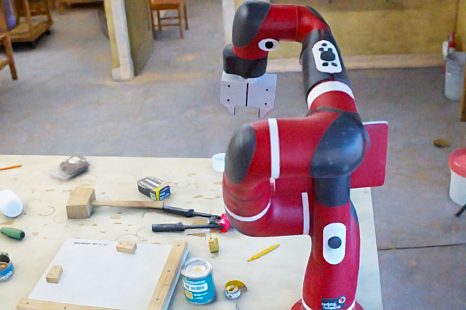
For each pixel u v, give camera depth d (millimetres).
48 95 5388
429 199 3409
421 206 3348
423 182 3589
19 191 2096
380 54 5479
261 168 937
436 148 3987
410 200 3414
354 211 1323
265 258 1674
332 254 1256
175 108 4892
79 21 8039
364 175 1237
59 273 1595
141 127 4583
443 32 5358
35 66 6262
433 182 3581
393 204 3388
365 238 1730
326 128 933
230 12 5276
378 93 4951
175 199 1995
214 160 2144
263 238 1764
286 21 1213
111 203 1935
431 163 3801
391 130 4285
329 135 923
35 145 4402
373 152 1211
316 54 1100
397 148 4022
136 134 4471
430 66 5504
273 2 5245
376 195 3490
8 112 5070
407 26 5337
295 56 5500
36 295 1535
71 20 8143
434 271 2812
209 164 2209
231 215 1223
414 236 3089
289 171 941
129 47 5496
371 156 1215
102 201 1942
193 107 4888
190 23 7445
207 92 5181
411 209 3327
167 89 5311
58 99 5272
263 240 1754
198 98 5065
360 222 1807
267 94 1344
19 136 4575
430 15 5279
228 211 1215
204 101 4994
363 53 5477
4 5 7335
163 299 1474
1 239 1816
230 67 1300
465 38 5101
